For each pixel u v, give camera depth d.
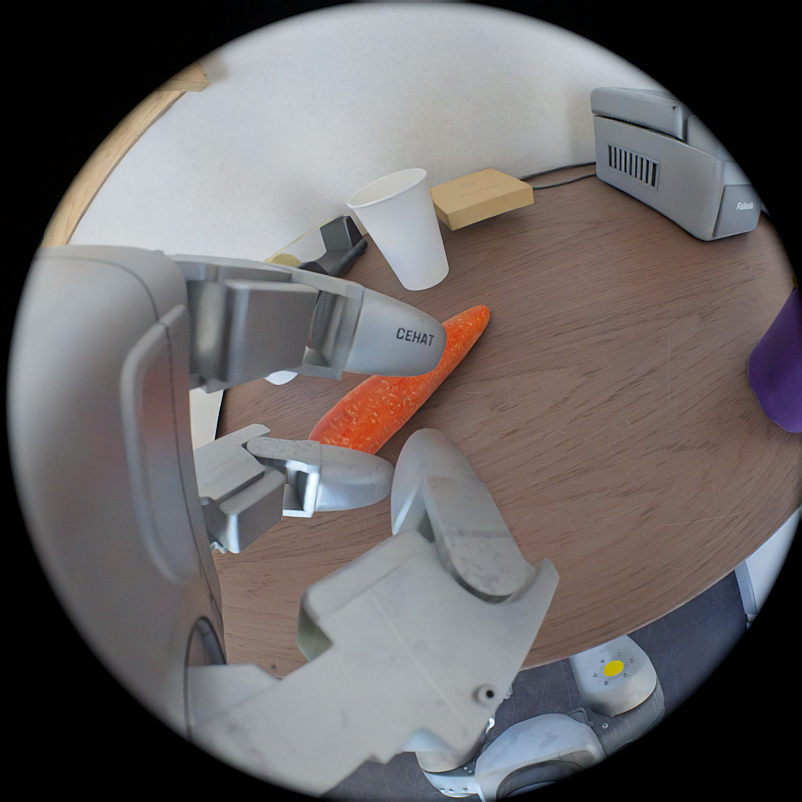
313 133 0.248
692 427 0.119
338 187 0.318
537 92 0.222
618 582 0.103
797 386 0.065
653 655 0.490
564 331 0.182
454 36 0.159
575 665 0.247
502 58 0.183
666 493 0.112
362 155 0.287
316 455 0.094
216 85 0.153
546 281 0.210
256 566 0.178
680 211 0.167
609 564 0.109
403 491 0.063
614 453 0.134
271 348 0.055
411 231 0.202
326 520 0.178
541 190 0.290
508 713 0.568
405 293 0.264
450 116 0.256
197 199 0.267
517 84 0.215
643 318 0.162
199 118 0.180
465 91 0.226
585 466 0.138
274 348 0.056
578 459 0.141
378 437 0.167
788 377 0.071
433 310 0.238
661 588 0.091
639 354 0.153
